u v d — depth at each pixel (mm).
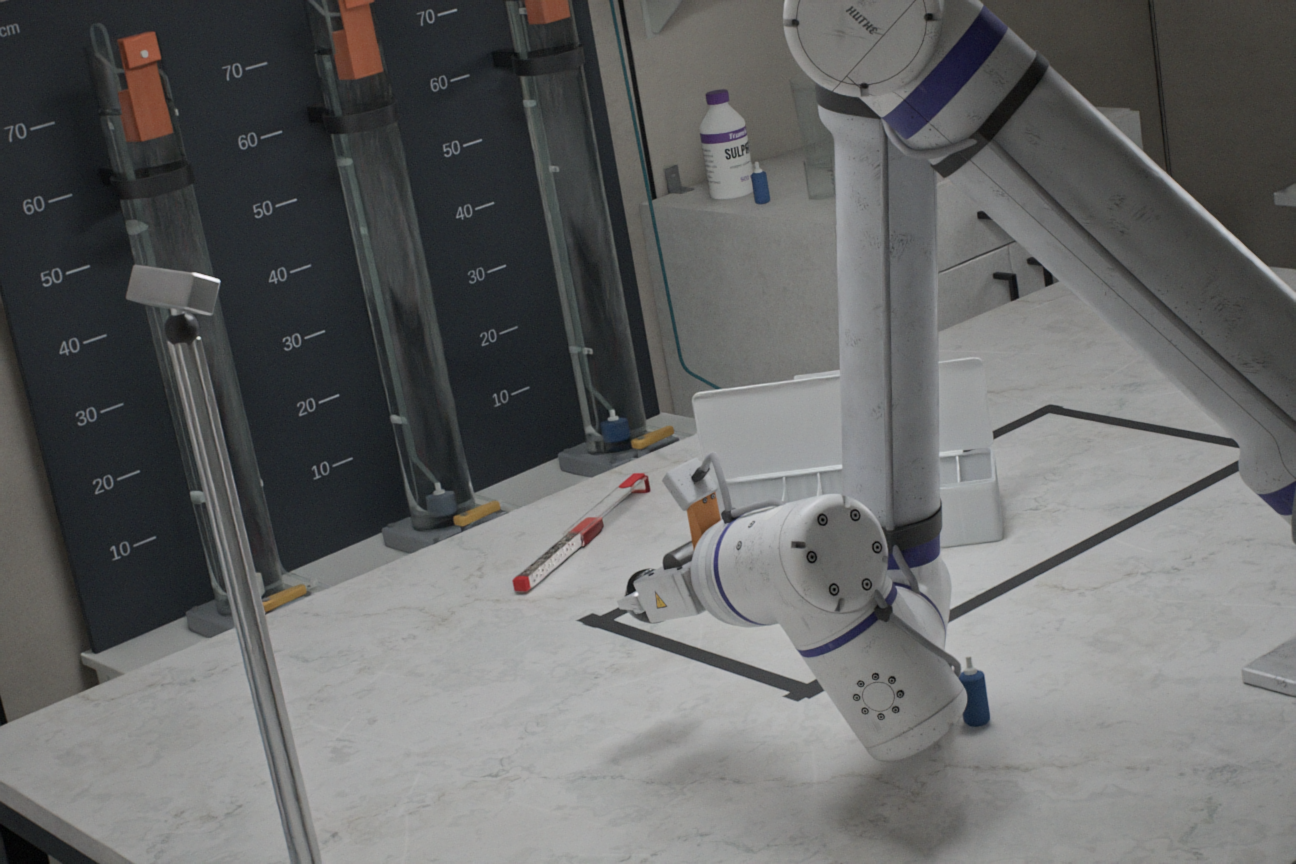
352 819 2287
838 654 2057
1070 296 3503
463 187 3761
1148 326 1912
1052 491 2786
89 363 3395
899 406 2122
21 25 3267
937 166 1917
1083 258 1900
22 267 3312
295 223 3578
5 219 3288
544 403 3916
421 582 2848
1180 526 2625
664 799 2219
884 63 1855
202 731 2542
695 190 4061
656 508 2953
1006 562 2611
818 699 2365
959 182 1919
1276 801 2029
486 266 3808
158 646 3450
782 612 2065
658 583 2213
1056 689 2299
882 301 2068
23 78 3278
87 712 2643
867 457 2144
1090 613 2450
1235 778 2078
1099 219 1884
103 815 2387
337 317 3645
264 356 3573
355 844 2237
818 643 2060
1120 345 3251
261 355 3570
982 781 2149
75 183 3346
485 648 2627
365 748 2434
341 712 2528
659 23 3989
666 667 2499
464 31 3725
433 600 2787
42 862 2639
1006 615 2480
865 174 2061
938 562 2197
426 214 3723
